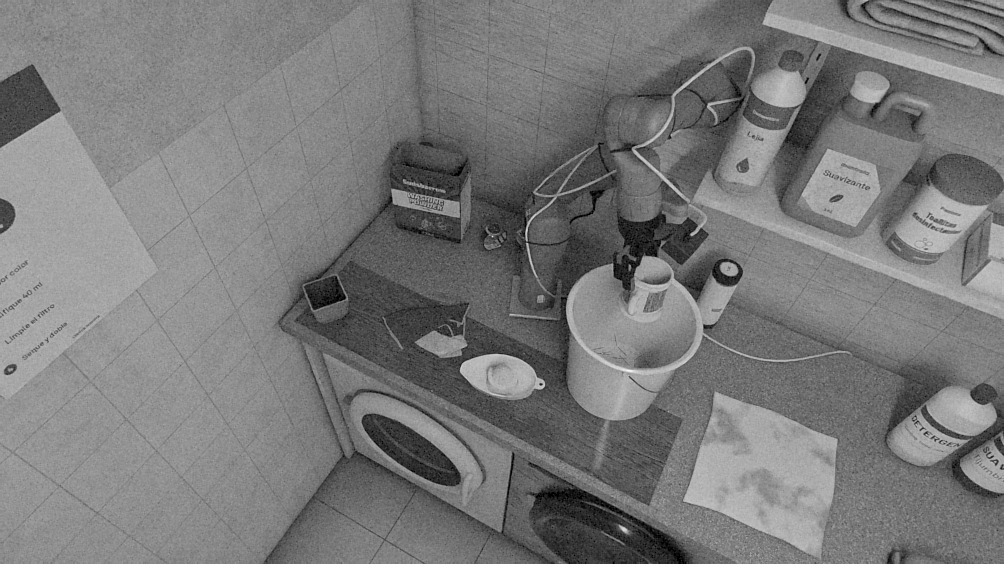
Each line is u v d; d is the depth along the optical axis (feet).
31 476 3.582
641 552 5.041
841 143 3.364
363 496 7.274
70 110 2.932
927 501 4.468
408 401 5.684
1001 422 4.879
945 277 3.611
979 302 3.522
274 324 5.135
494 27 4.836
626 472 4.485
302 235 4.980
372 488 7.335
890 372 5.106
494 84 5.222
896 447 4.624
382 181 5.757
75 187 3.096
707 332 5.259
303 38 4.102
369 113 5.126
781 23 3.006
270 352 5.250
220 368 4.732
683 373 5.008
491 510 6.622
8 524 3.577
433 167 5.525
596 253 5.731
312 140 4.610
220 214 4.075
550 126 5.246
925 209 3.416
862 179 3.443
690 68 4.308
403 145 5.393
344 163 5.096
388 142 5.574
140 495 4.503
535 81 5.002
